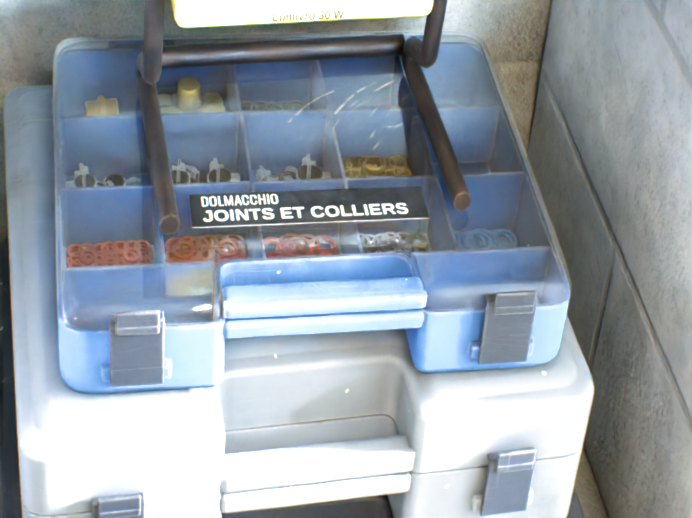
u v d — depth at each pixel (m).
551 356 1.161
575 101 1.492
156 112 1.196
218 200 1.152
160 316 1.058
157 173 1.143
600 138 1.428
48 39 1.461
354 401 1.186
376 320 1.107
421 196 1.181
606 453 1.438
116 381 1.076
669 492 1.291
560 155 1.541
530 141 1.634
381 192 1.179
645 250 1.329
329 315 1.100
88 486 1.085
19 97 1.352
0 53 1.457
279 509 1.237
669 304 1.281
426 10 1.171
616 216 1.395
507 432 1.159
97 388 1.089
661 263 1.295
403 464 1.150
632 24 1.341
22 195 1.255
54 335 1.139
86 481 1.082
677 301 1.264
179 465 1.095
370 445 1.151
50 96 1.349
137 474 1.090
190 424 1.096
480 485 1.183
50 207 1.242
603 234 1.429
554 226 1.566
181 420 1.095
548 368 1.171
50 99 1.346
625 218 1.373
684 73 1.235
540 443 1.174
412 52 1.261
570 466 1.198
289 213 1.150
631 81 1.348
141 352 1.067
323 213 1.154
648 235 1.321
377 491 1.158
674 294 1.270
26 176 1.268
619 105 1.378
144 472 1.091
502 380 1.158
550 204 1.576
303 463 1.129
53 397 1.094
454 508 1.190
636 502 1.366
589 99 1.453
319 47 1.288
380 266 1.157
